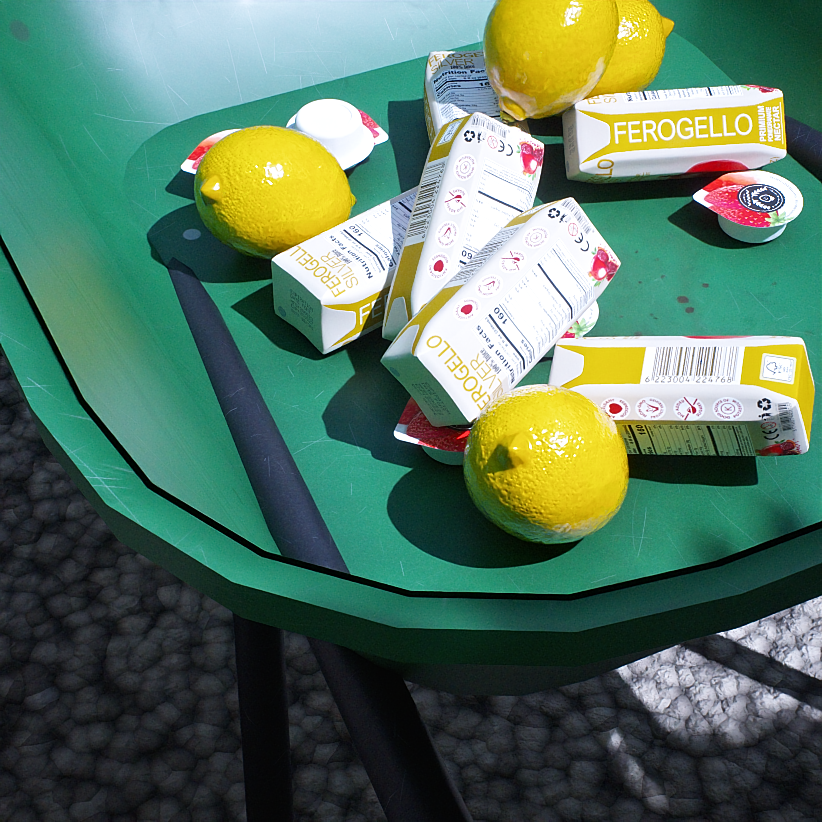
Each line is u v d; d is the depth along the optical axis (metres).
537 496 0.703
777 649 1.140
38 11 0.960
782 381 0.733
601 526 0.733
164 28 0.988
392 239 0.833
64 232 0.701
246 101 0.987
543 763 1.077
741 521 0.766
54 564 1.189
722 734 1.093
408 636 0.417
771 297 0.871
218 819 1.049
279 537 0.713
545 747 1.086
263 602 0.426
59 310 0.540
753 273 0.883
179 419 0.666
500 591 0.738
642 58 0.933
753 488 0.780
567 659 0.423
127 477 0.452
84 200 0.878
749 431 0.743
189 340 0.827
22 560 1.191
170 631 1.149
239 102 0.986
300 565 0.443
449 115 0.908
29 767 1.075
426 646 0.420
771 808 1.056
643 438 0.765
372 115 0.978
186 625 1.152
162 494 0.483
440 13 1.030
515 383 0.766
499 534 0.760
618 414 0.755
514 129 0.820
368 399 0.819
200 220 0.912
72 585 1.176
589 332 0.852
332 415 0.811
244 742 0.813
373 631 0.419
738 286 0.876
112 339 0.624
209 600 1.167
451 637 0.417
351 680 0.643
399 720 0.623
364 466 0.788
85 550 1.198
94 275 0.706
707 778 1.070
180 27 0.991
